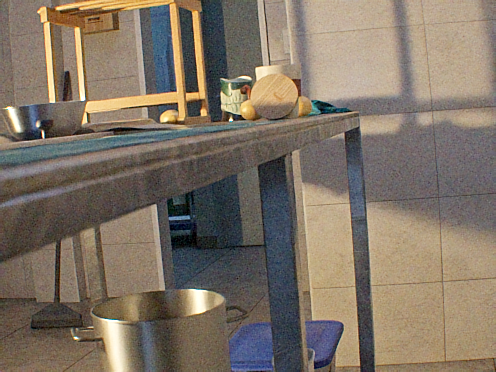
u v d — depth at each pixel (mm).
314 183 2700
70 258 4142
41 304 4155
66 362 3054
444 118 2581
